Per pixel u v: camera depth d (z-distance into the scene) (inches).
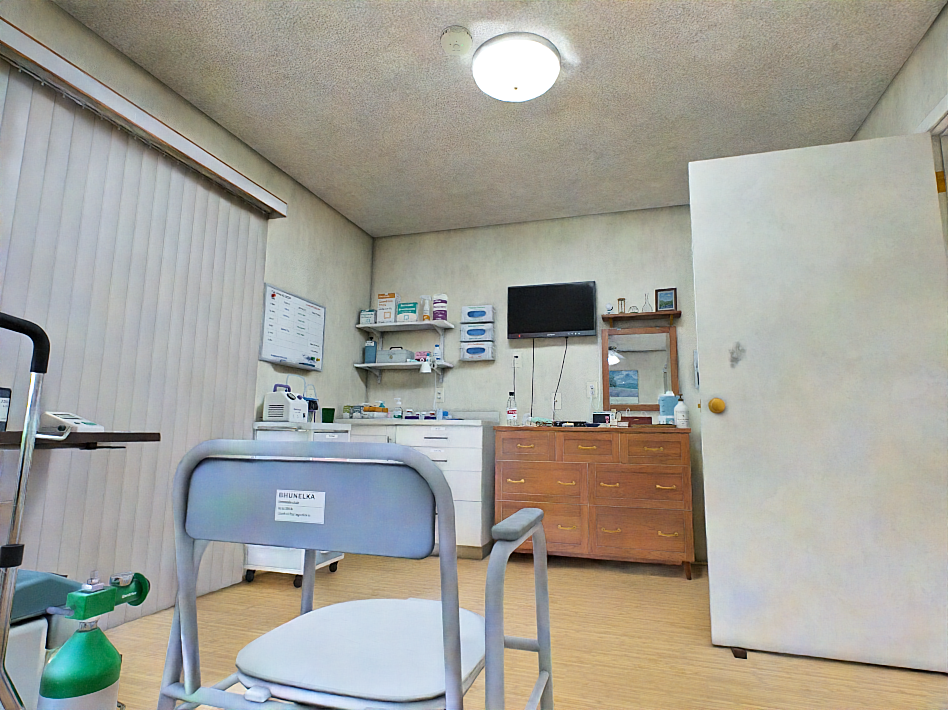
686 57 91.08
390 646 33.05
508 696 65.69
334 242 154.40
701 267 90.62
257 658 31.32
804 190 87.57
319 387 144.93
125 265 88.41
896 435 78.92
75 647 34.84
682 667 74.62
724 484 84.75
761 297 87.14
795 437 82.77
